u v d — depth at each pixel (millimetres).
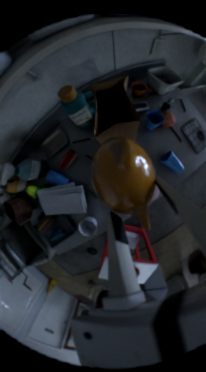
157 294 930
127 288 50
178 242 1530
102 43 109
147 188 84
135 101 405
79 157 474
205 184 1318
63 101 232
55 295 1762
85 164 479
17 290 986
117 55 185
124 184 78
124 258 72
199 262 1563
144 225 81
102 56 175
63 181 450
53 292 1798
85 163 478
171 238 1517
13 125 243
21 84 123
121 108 327
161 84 292
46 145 464
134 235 1214
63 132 435
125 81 167
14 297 775
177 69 323
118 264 64
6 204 373
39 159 443
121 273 58
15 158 391
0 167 348
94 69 233
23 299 921
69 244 571
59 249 588
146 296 968
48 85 203
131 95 398
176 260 1618
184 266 1659
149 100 398
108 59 199
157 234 1509
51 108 326
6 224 716
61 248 584
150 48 151
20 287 1115
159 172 468
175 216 1440
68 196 425
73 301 2007
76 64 174
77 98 243
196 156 438
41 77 149
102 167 80
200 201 1375
